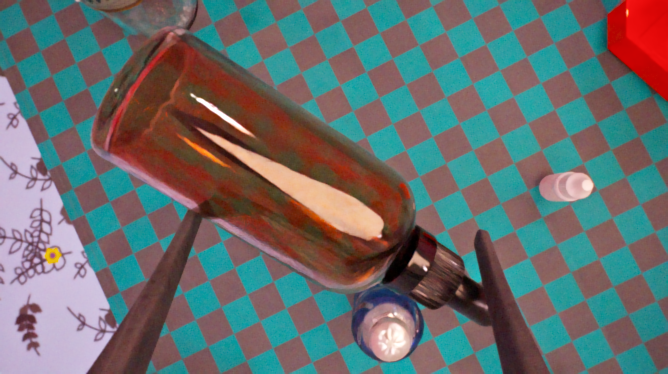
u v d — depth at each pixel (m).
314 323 0.371
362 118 0.375
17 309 0.387
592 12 0.367
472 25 0.373
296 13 0.382
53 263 0.387
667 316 0.356
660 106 0.362
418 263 0.141
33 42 0.394
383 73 0.376
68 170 0.388
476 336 0.364
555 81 0.367
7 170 0.392
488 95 0.370
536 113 0.367
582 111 0.365
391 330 0.252
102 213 0.385
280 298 0.374
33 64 0.394
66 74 0.392
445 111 0.371
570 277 0.361
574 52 0.367
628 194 0.361
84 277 0.385
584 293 0.360
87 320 0.384
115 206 0.385
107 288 0.383
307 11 0.381
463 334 0.364
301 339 0.372
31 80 0.393
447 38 0.373
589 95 0.365
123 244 0.383
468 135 0.370
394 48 0.376
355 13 0.379
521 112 0.368
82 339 0.383
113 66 0.389
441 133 0.371
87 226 0.386
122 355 0.109
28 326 0.386
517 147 0.367
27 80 0.393
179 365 0.377
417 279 0.141
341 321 0.370
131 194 0.384
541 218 0.364
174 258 0.136
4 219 0.391
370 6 0.378
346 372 0.369
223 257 0.378
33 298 0.387
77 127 0.389
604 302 0.359
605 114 0.364
